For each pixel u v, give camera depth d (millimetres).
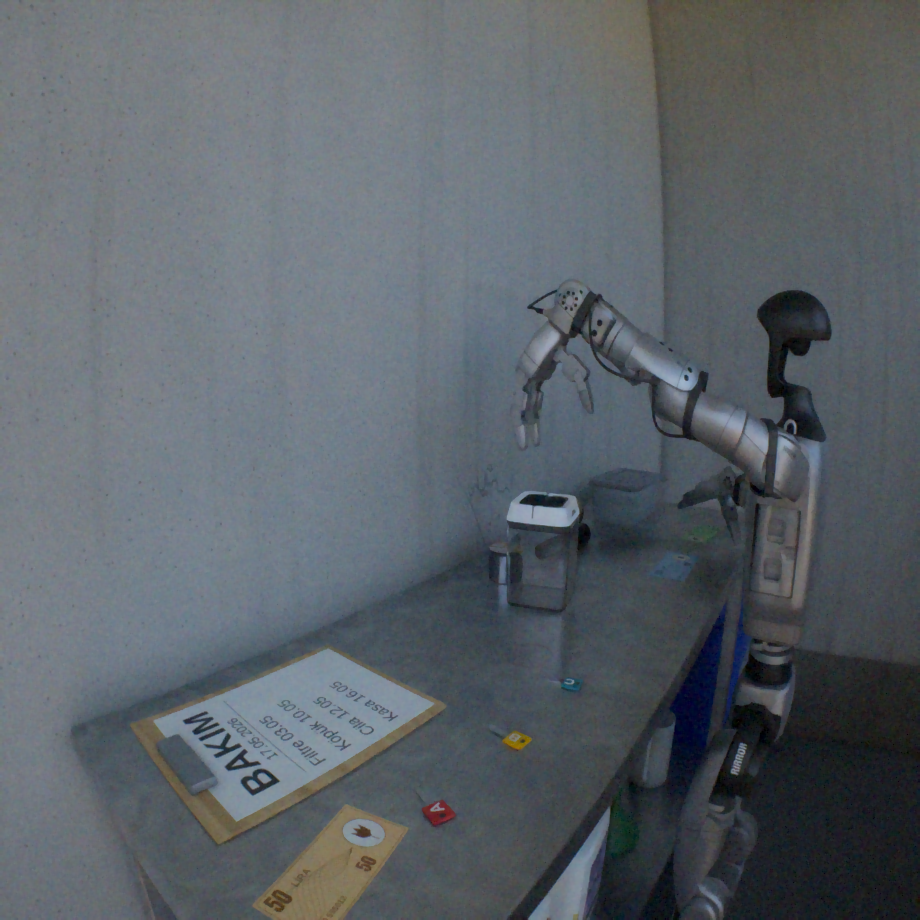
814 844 1353
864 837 1317
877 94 1513
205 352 667
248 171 688
